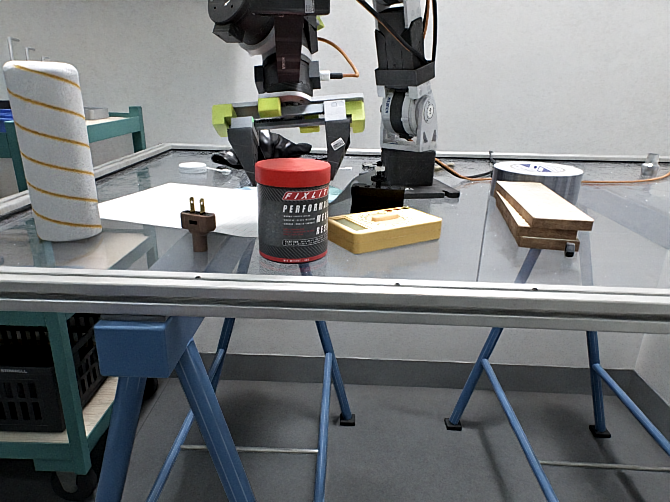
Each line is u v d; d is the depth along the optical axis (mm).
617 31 1229
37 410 1130
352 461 1285
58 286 406
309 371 1592
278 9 399
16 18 1258
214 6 490
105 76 1299
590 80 1269
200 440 1345
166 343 414
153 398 1513
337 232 536
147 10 1242
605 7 1212
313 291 401
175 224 602
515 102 1292
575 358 1553
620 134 1313
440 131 1322
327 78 549
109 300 413
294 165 475
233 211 666
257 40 509
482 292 403
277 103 509
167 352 417
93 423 1109
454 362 1564
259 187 475
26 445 1035
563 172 747
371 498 1175
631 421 1474
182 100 1314
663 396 1421
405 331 1537
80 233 536
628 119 1300
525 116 1303
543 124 1309
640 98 1281
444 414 1474
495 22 1228
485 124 1313
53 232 526
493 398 1555
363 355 1572
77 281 405
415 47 716
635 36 1232
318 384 1599
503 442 1369
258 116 547
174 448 985
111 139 1355
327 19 1236
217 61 1277
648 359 1491
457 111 1303
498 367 1566
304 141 1342
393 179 806
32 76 473
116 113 1278
